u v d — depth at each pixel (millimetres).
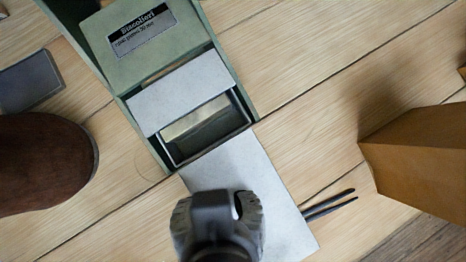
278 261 248
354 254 371
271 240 247
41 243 338
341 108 363
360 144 356
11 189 186
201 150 267
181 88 231
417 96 372
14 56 328
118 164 344
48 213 338
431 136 236
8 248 335
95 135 341
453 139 203
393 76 368
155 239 350
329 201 357
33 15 328
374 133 360
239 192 230
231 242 132
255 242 154
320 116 361
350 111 364
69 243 341
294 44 356
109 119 341
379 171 344
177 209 200
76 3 229
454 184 209
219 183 242
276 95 357
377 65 366
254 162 243
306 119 360
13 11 326
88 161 294
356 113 365
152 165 347
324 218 366
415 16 369
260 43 353
